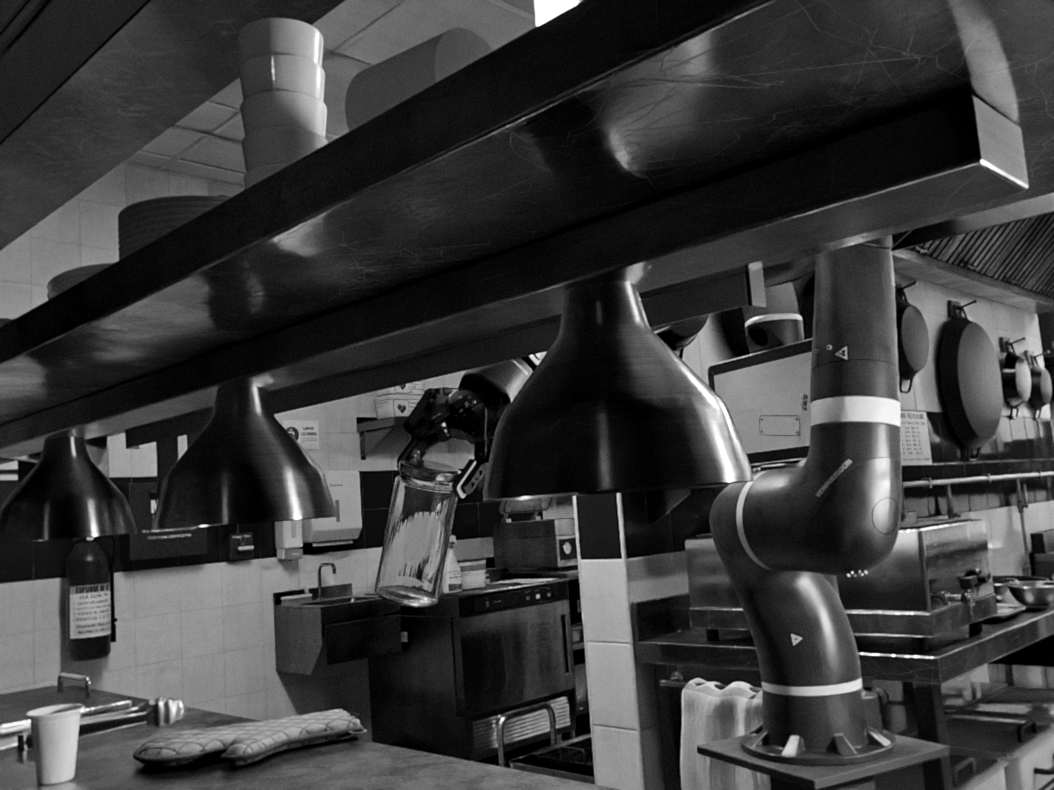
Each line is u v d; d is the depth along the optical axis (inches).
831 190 19.49
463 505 215.49
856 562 45.02
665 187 21.85
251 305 30.33
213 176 180.33
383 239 24.28
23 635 148.40
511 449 23.15
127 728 61.51
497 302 26.33
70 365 38.24
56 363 37.61
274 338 34.36
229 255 24.86
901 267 140.94
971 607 72.56
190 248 26.34
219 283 27.39
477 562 182.48
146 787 46.52
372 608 175.72
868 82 16.98
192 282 27.07
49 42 47.43
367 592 194.27
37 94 48.37
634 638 89.84
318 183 22.00
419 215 22.58
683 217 22.04
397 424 189.54
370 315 30.37
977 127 17.62
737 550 50.66
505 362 41.50
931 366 149.50
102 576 151.14
